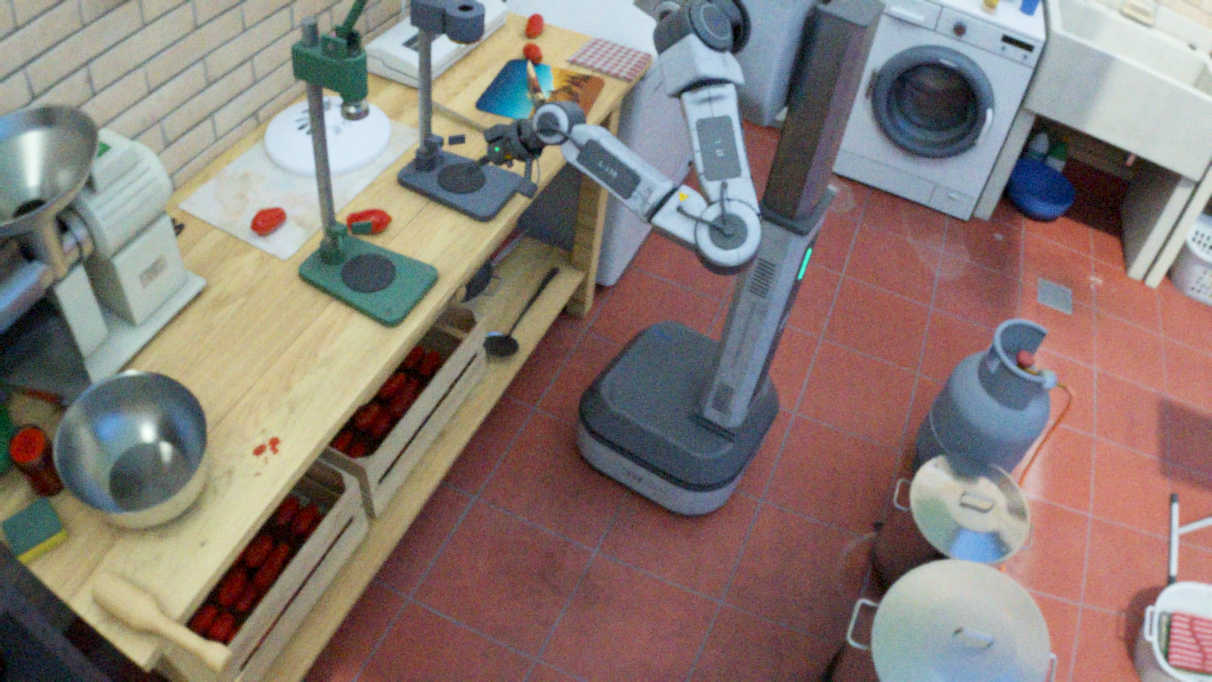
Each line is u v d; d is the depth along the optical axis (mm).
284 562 1585
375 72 1884
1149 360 2765
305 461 1131
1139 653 1794
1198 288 3035
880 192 3325
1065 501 2254
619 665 1781
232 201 1504
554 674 1743
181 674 1020
